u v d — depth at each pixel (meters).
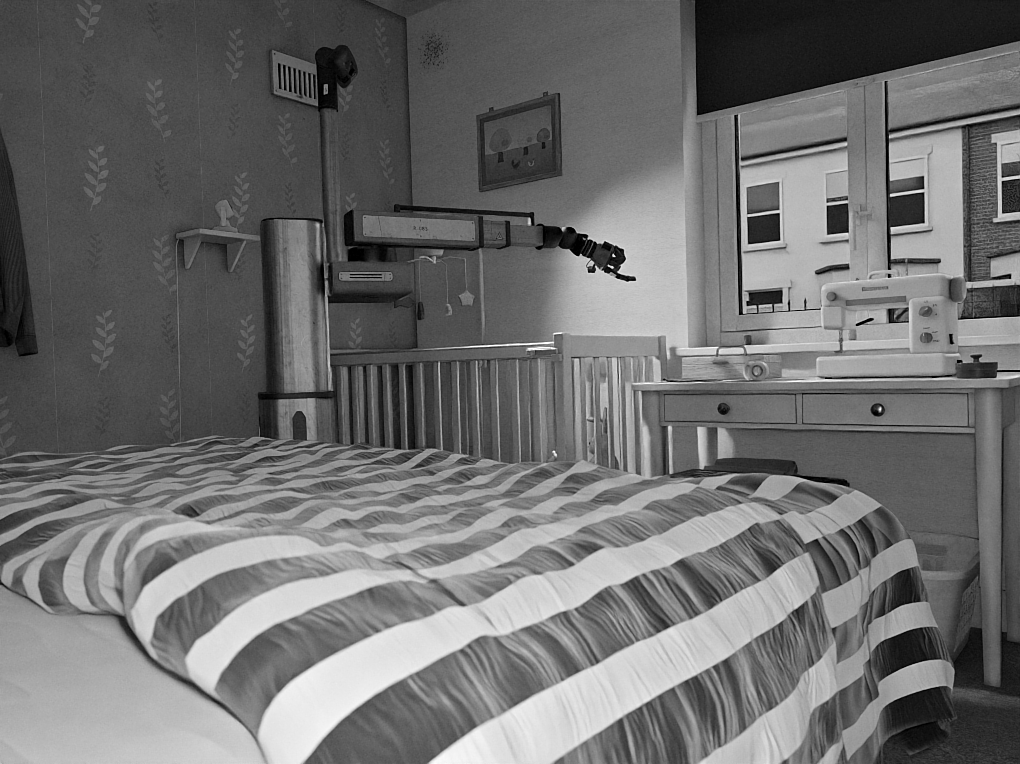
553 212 3.285
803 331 2.840
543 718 0.481
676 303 2.969
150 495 1.065
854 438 2.606
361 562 0.611
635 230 3.060
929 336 2.163
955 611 2.058
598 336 2.630
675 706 0.569
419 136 3.723
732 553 0.774
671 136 2.954
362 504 0.933
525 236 2.607
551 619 0.579
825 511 1.062
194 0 2.922
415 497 0.968
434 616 0.531
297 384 2.249
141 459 1.551
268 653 0.476
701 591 0.693
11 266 2.311
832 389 2.192
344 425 3.385
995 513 1.958
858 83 2.600
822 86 2.677
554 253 3.291
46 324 2.528
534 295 3.361
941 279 2.167
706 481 1.173
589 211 3.181
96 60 2.651
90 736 0.503
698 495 0.871
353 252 2.369
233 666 0.474
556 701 0.503
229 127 3.029
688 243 2.954
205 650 0.492
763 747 0.635
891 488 2.544
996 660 1.975
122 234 2.714
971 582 2.177
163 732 0.495
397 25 3.699
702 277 3.042
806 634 0.758
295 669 0.459
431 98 3.668
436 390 2.813
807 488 1.143
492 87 3.451
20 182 2.473
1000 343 2.317
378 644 0.484
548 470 1.047
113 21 2.695
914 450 2.499
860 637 0.983
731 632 0.670
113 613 0.697
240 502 0.949
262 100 3.141
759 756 0.631
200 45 2.939
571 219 3.234
